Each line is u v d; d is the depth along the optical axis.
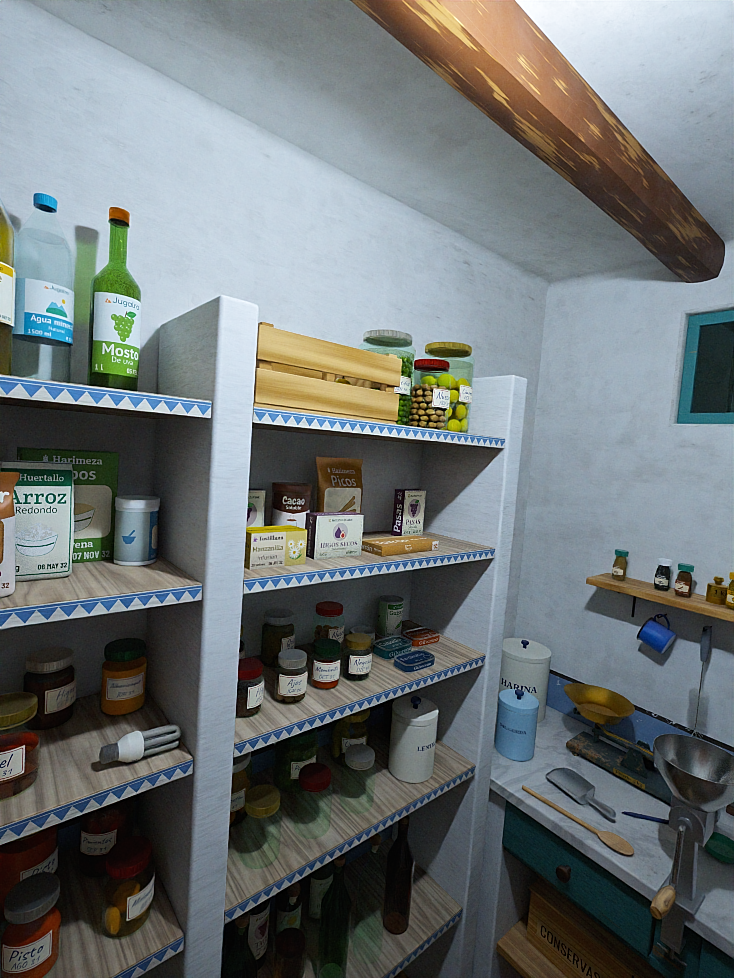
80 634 0.989
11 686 0.922
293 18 0.816
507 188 1.278
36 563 0.759
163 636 0.973
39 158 0.872
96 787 0.747
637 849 1.226
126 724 0.915
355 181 1.290
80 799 0.725
